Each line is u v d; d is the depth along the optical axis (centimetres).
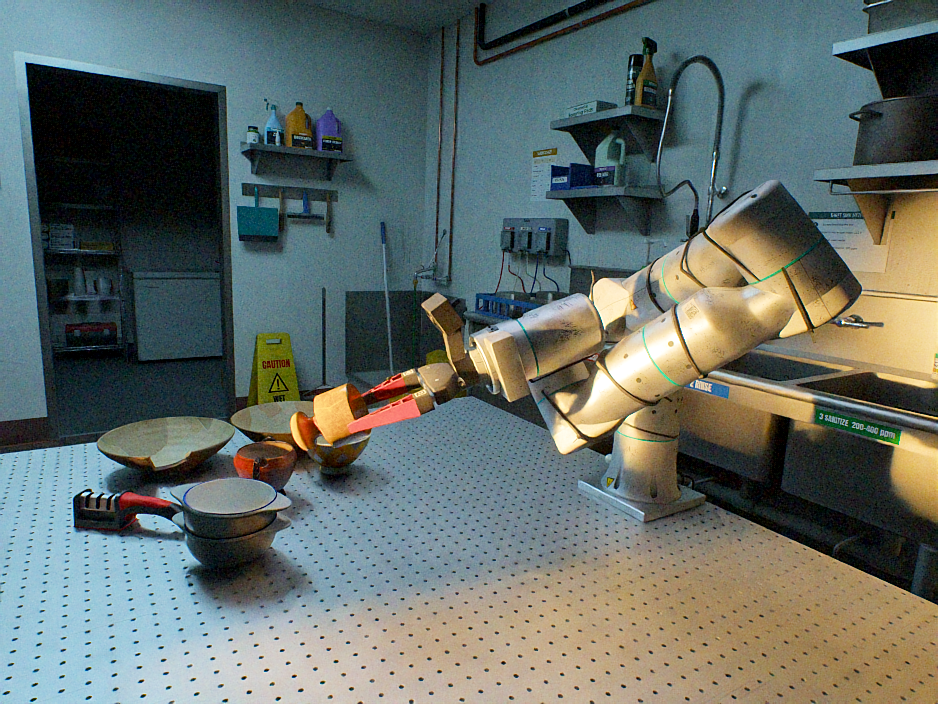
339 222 420.9
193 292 562.6
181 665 70.0
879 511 147.0
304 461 133.7
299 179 400.7
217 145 376.7
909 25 161.2
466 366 88.0
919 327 188.6
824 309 71.9
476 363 87.7
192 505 92.4
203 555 86.6
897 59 183.3
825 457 156.9
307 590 85.7
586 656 74.6
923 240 188.7
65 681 66.8
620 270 288.3
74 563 89.9
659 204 272.6
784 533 233.3
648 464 115.5
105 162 530.3
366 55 410.0
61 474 121.2
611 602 86.1
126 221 577.4
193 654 71.9
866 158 175.5
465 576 91.0
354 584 87.7
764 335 77.0
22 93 315.3
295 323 416.8
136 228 583.0
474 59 380.7
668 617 83.1
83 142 513.2
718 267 82.0
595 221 306.5
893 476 143.8
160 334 553.8
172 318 556.8
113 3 329.5
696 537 106.5
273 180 391.8
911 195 190.6
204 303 569.5
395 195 440.1
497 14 363.5
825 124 210.7
